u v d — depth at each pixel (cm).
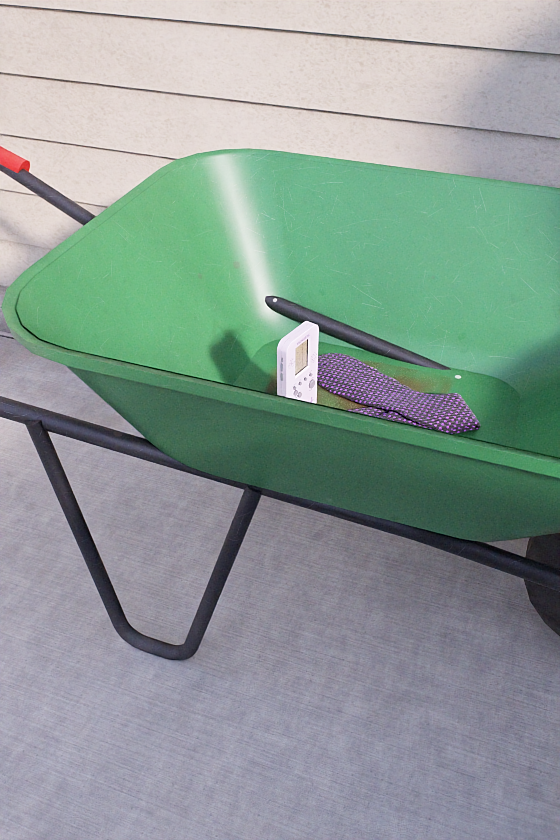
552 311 115.6
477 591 129.4
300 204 123.8
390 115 127.3
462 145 126.6
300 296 127.1
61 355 80.3
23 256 172.4
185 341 113.3
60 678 116.7
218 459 92.8
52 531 139.6
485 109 121.9
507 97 120.0
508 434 108.0
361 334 123.4
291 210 124.5
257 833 99.5
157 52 135.1
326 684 116.0
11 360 181.0
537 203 113.0
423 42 120.0
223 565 104.7
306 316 125.6
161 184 116.4
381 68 124.0
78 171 154.6
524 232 114.4
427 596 128.6
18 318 86.2
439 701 113.8
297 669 117.9
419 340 122.2
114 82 140.7
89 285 100.2
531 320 116.8
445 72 121.1
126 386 84.0
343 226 122.5
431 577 131.6
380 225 120.7
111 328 101.8
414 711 112.6
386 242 120.9
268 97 132.6
